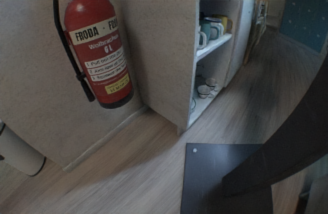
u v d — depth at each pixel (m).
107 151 0.728
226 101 0.922
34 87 0.349
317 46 1.495
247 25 0.695
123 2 0.419
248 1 0.520
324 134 0.096
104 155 0.710
